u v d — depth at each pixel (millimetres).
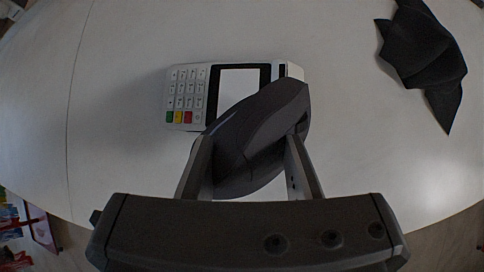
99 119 277
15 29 325
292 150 107
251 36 272
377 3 267
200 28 278
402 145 249
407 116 251
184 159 265
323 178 253
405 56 241
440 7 259
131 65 280
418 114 250
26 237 1065
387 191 246
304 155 102
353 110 257
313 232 52
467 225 858
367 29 264
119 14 291
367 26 265
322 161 255
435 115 244
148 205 59
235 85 230
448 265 841
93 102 280
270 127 113
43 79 297
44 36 311
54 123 285
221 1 280
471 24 251
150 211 57
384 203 58
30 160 286
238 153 104
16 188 286
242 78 229
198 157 102
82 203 269
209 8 280
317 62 264
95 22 295
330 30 267
